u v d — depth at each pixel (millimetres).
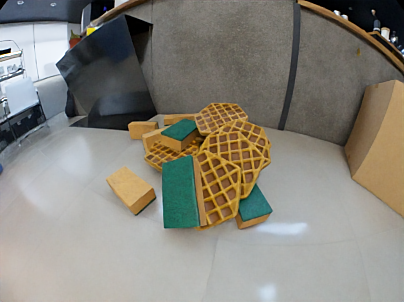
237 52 582
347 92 467
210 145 354
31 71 814
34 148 553
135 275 170
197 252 228
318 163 481
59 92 1752
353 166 402
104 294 117
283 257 200
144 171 426
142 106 890
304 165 469
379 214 183
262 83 648
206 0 410
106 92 810
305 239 223
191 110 865
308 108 651
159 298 140
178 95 823
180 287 164
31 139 735
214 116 454
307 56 473
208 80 723
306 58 483
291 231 249
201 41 586
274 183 391
